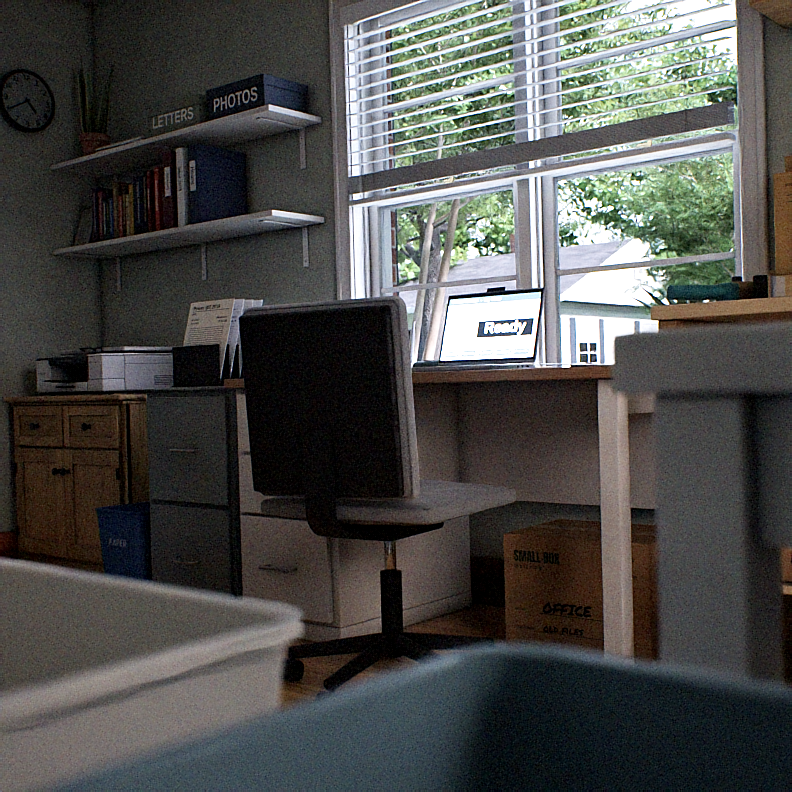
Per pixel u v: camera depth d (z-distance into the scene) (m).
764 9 2.561
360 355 2.176
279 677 0.395
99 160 4.310
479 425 3.234
